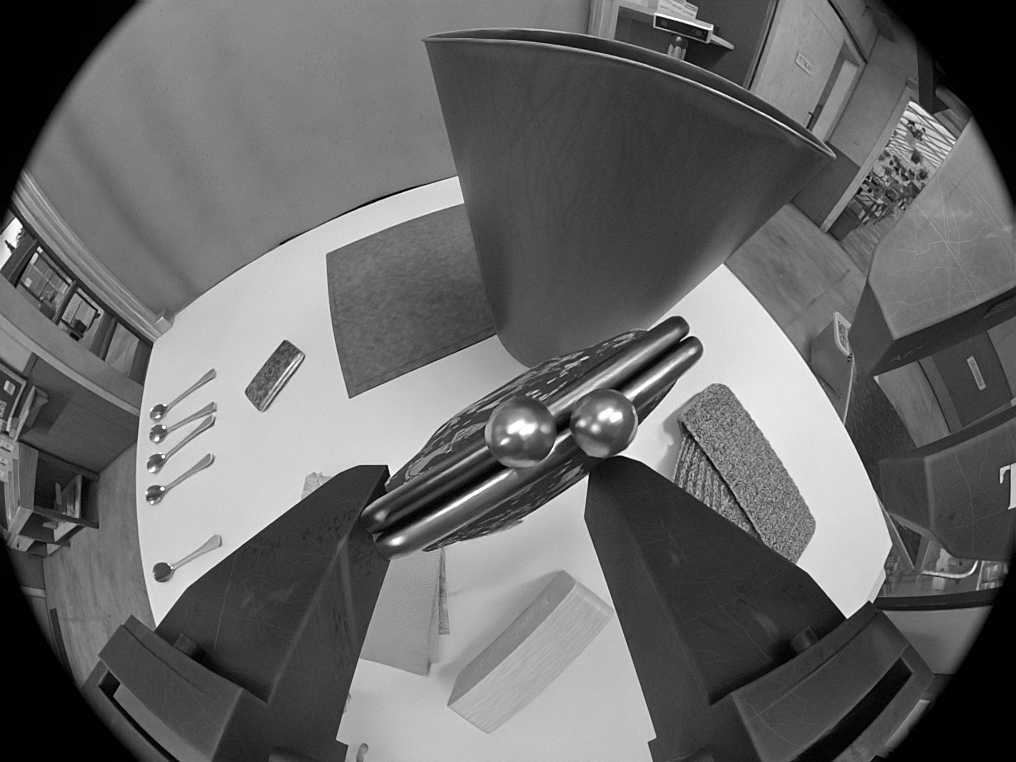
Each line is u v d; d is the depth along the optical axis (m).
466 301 0.384
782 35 0.527
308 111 0.304
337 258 0.433
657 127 0.081
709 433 0.279
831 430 0.303
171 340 0.375
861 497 0.250
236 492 0.267
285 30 0.165
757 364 0.352
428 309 0.379
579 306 0.206
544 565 0.253
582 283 0.183
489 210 0.174
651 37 0.691
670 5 0.430
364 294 0.393
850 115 1.069
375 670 0.195
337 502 0.067
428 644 0.202
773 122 0.058
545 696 0.189
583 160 0.108
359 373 0.337
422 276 0.406
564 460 0.052
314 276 0.422
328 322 0.378
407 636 0.202
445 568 0.250
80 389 0.541
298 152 0.353
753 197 0.096
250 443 0.296
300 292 0.407
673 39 0.225
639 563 0.050
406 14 0.230
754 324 0.386
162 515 0.234
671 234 0.128
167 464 0.269
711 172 0.090
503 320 0.291
